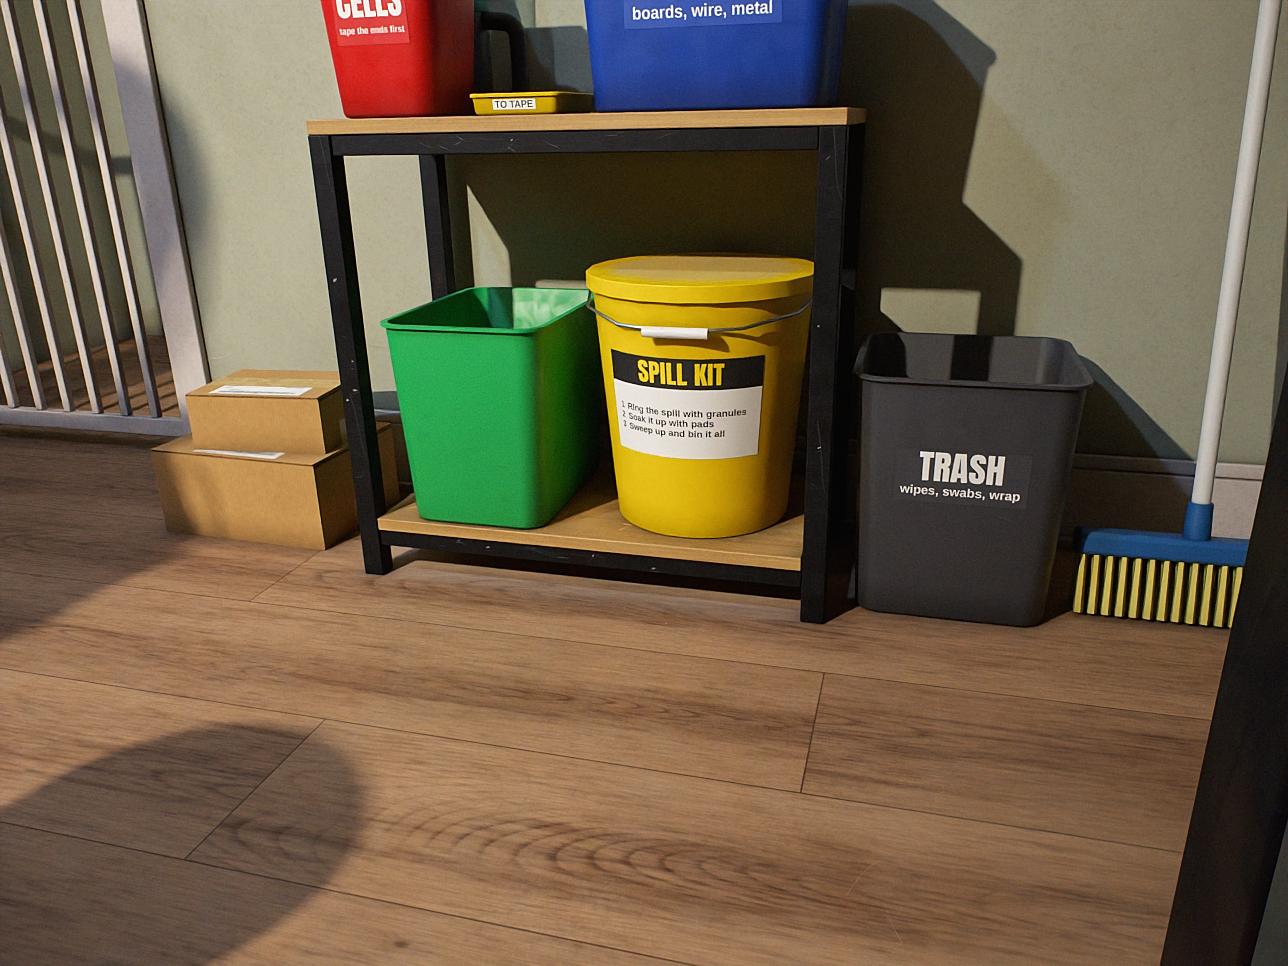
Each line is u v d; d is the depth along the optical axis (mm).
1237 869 171
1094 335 1366
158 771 995
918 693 1101
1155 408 1377
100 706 1109
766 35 1082
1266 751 162
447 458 1320
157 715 1090
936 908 803
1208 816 188
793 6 1063
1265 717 163
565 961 760
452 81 1221
